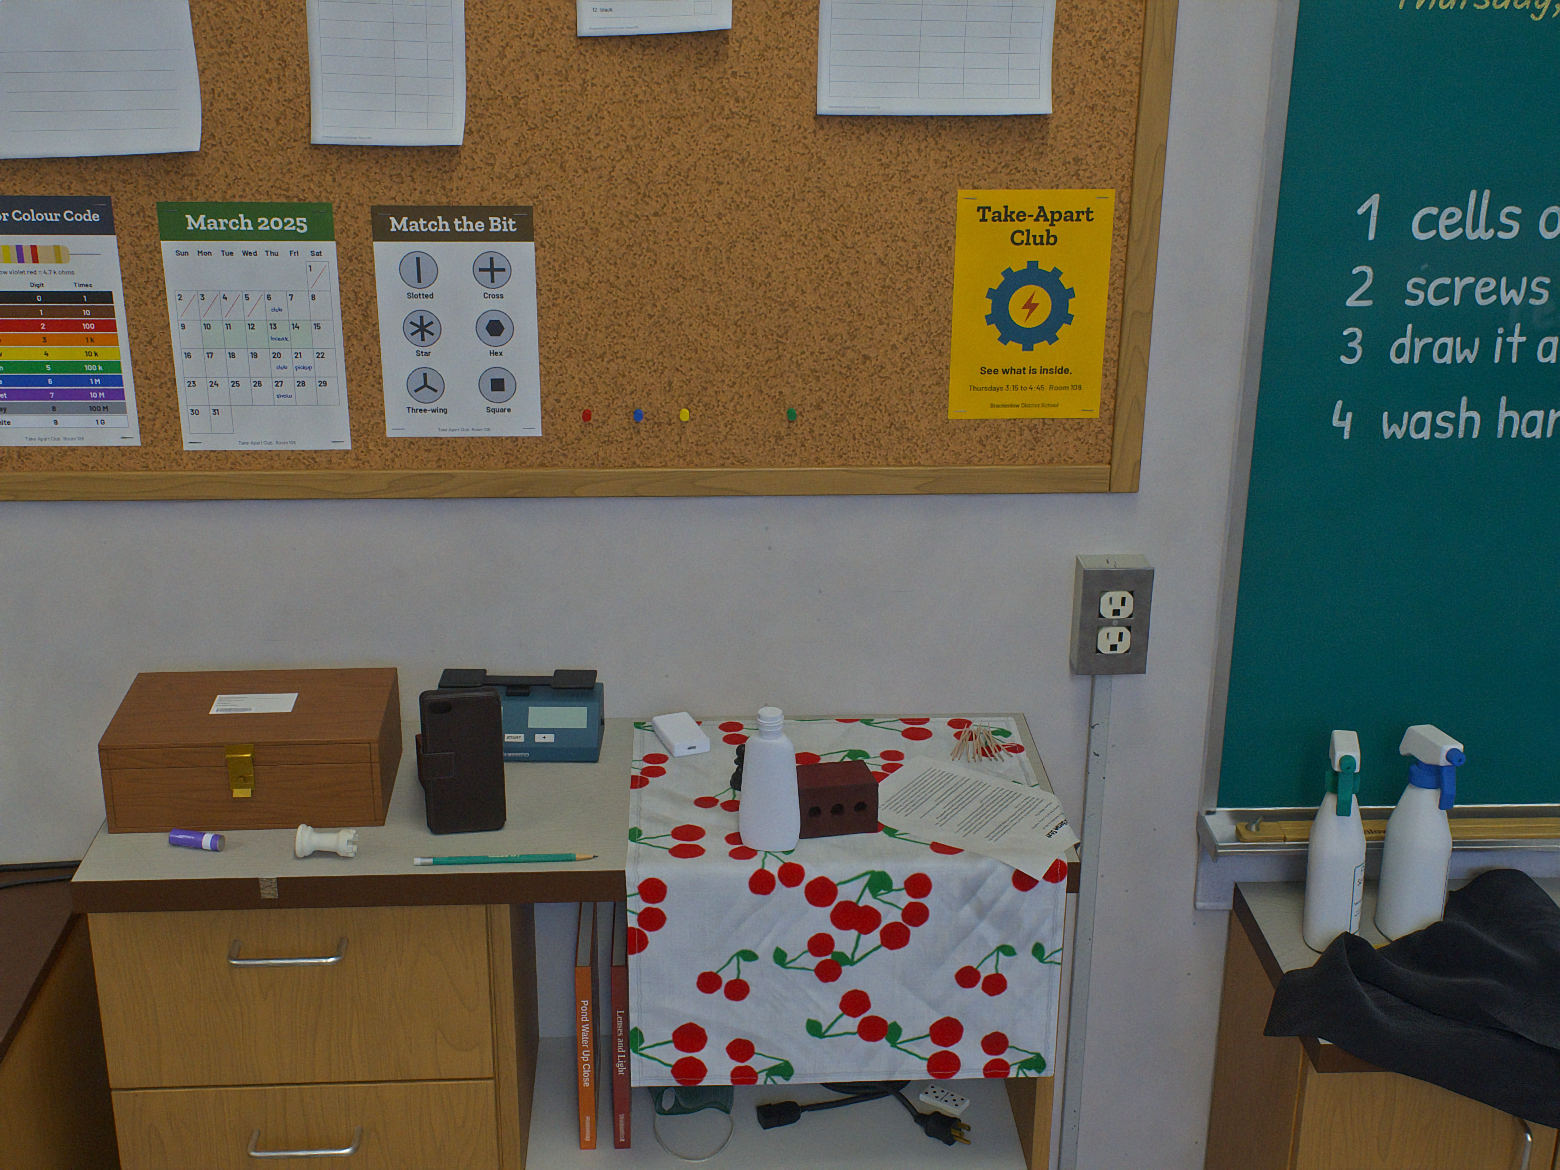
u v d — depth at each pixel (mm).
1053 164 1884
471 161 1855
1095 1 1831
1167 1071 2287
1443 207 1921
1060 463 1994
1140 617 2028
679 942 1815
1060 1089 2289
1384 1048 1894
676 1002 1838
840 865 1801
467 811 1842
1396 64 1869
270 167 1847
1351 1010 1920
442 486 1962
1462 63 1872
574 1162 2015
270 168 1848
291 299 1893
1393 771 2145
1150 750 2134
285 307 1895
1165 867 2188
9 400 1915
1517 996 1969
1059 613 2070
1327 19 1850
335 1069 1886
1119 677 2101
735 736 2046
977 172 1883
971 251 1910
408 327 1909
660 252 1895
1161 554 2051
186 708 1884
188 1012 1855
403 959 1846
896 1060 1873
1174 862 2187
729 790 1934
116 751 1816
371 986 1855
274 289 1889
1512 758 2147
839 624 2062
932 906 1816
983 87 1846
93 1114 2108
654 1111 2094
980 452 1986
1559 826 2140
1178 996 2251
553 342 1922
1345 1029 1910
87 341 1898
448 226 1875
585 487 1970
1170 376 1982
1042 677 2096
